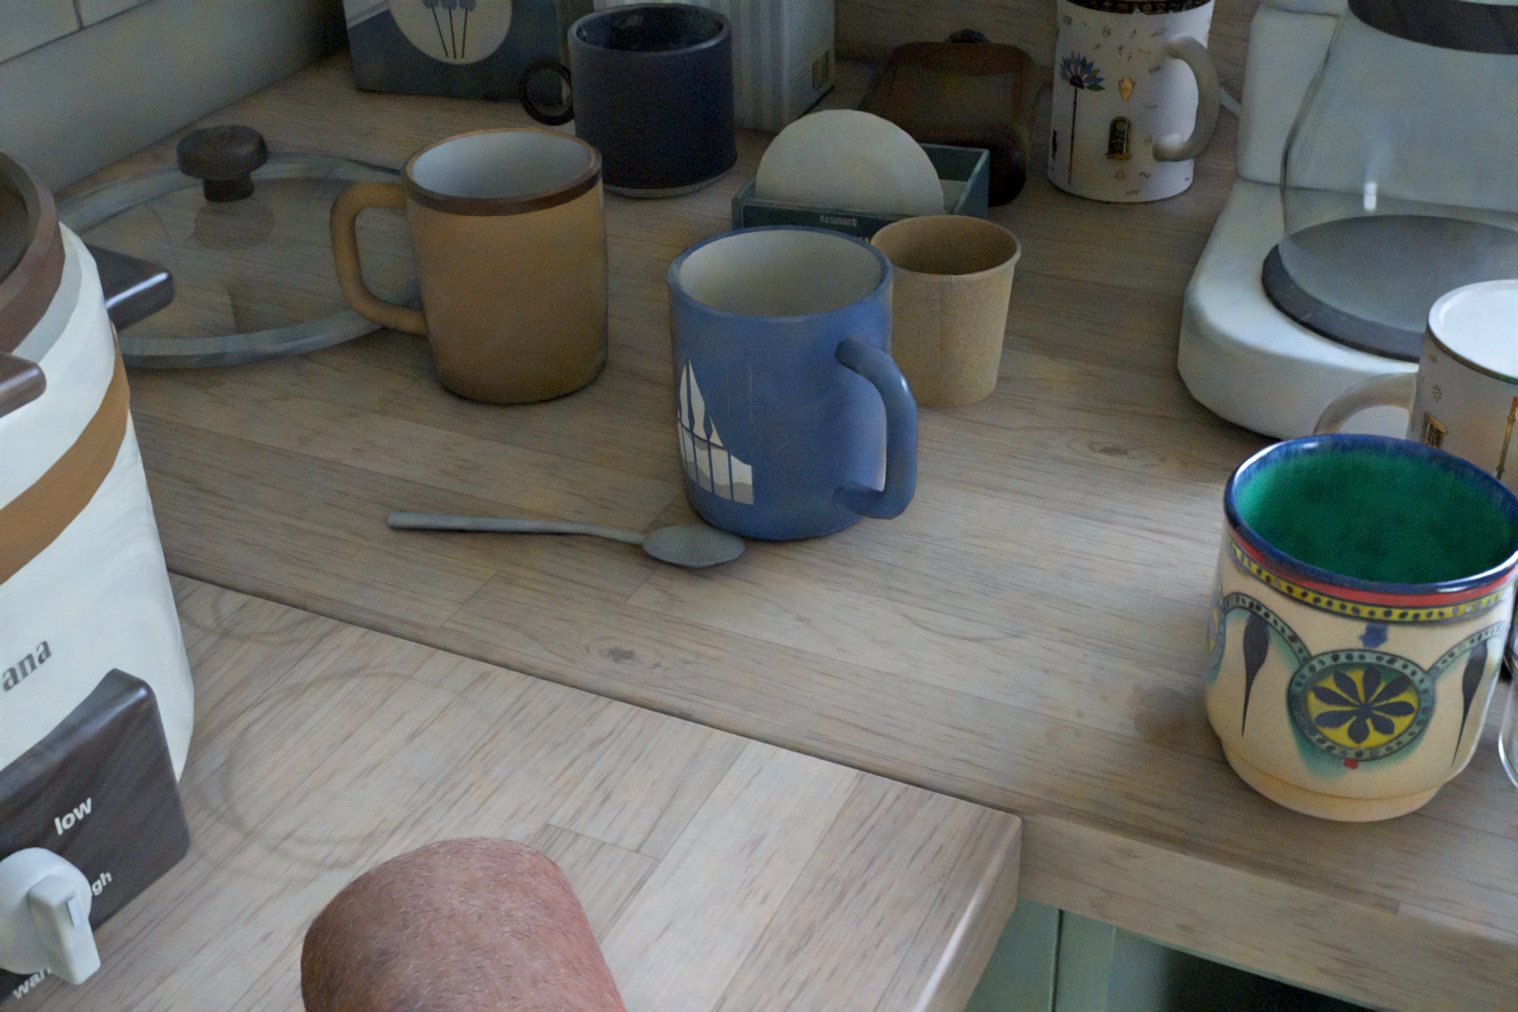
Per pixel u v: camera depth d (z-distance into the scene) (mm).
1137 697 612
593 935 527
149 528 531
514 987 442
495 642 646
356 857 556
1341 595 509
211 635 654
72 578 475
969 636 643
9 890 454
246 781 587
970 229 789
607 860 552
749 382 654
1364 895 533
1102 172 946
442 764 592
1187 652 632
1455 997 531
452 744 600
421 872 471
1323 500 583
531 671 635
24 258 466
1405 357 711
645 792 578
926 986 508
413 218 759
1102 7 902
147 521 529
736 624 652
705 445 680
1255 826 558
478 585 676
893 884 541
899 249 790
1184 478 727
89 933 461
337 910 470
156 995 511
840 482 682
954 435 760
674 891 541
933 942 521
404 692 624
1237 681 550
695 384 669
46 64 983
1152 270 888
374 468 749
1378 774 538
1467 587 505
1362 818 557
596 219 768
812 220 840
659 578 677
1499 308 611
